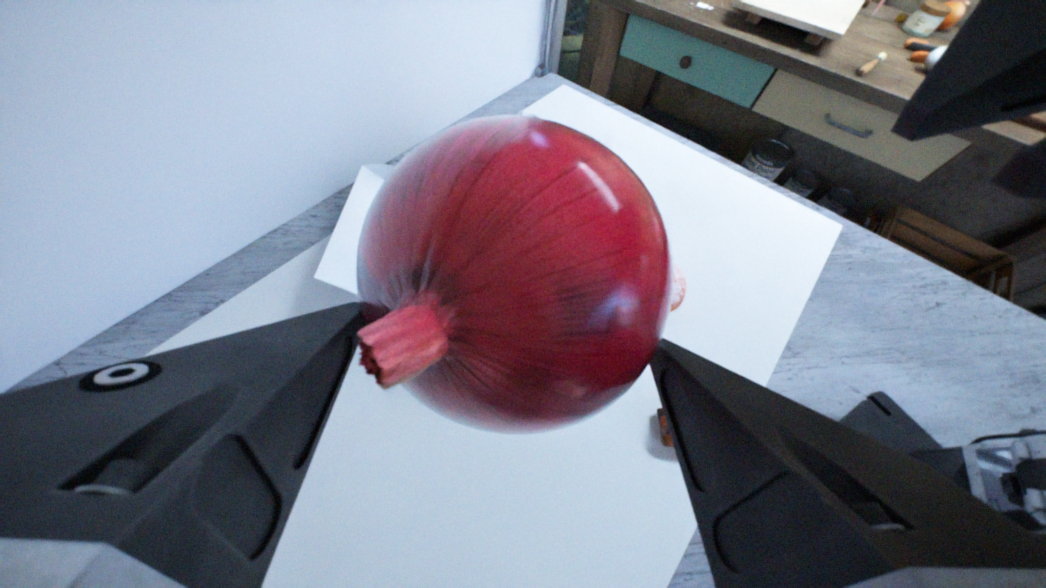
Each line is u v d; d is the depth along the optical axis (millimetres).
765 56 973
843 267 536
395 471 368
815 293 508
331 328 75
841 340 470
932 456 363
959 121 54
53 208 338
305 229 531
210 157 412
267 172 472
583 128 689
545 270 56
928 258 1384
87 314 411
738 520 63
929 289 521
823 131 1021
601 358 62
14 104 285
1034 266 1336
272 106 430
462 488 363
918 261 548
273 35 389
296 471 62
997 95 51
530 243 56
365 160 580
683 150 667
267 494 55
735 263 530
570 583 326
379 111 546
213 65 365
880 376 446
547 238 56
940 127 54
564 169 61
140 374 51
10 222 321
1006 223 1310
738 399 73
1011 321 497
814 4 968
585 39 1891
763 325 477
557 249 56
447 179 61
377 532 340
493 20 608
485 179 59
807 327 479
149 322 443
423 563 329
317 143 501
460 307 57
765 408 71
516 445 386
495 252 56
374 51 484
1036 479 264
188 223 436
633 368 69
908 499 51
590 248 58
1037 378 453
